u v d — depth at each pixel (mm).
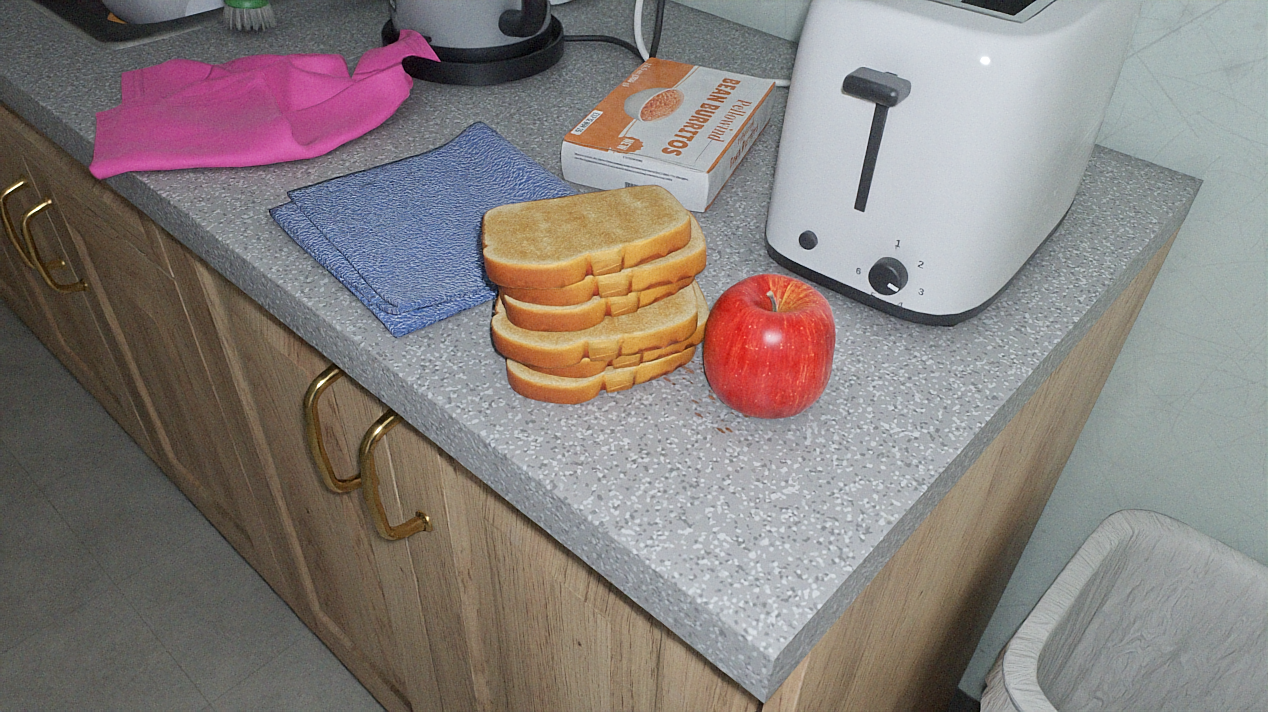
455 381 542
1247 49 708
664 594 450
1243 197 757
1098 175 769
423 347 566
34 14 964
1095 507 997
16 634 1417
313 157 741
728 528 464
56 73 853
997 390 553
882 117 528
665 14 1028
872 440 516
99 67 867
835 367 564
